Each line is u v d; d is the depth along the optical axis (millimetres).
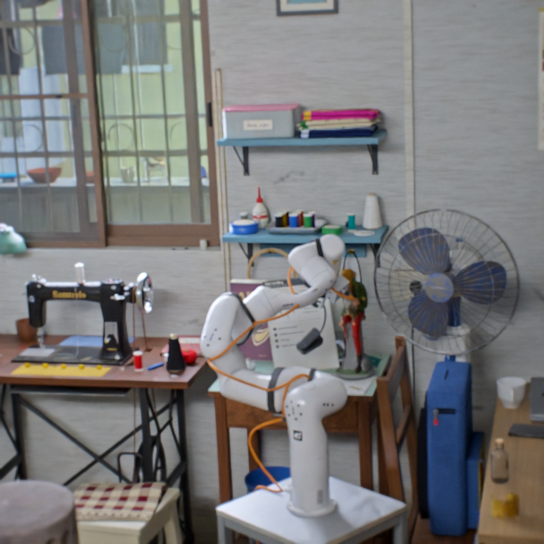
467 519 3275
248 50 3874
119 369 3800
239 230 3838
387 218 3898
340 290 3412
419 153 3829
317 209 3942
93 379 3721
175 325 4144
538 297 3849
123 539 3439
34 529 2075
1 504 2168
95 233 4186
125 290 3865
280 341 3826
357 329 3686
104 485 3685
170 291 4119
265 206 3978
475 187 3814
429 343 3961
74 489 4374
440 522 3263
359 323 3691
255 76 3888
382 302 3964
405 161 3844
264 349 3944
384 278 3945
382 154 3855
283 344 3827
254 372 3088
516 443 3084
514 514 2659
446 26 3724
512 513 2656
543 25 3653
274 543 2922
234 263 4046
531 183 3774
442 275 3510
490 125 3761
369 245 3931
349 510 3019
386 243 3917
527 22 3669
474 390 3963
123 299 3873
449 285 3508
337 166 3896
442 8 3714
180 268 4093
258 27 3851
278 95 3886
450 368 3365
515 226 3814
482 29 3702
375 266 3646
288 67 3859
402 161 3846
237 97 3917
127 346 3921
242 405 3694
